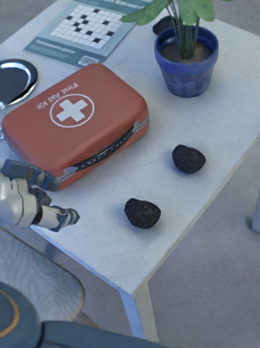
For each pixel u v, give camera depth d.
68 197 0.950
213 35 1.007
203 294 1.579
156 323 1.541
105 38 1.203
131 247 0.875
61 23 1.260
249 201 1.758
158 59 0.997
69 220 0.694
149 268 0.848
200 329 1.513
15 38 1.253
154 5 0.855
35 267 1.198
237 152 0.968
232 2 2.428
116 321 1.559
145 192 0.938
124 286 0.834
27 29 1.269
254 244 1.659
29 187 0.735
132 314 1.020
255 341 1.468
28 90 1.122
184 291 1.593
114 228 0.901
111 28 1.224
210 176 0.942
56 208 0.678
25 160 0.932
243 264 1.622
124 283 0.837
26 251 1.225
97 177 0.970
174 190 0.933
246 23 2.322
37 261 1.206
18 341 0.279
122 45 1.187
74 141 0.921
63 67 1.165
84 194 0.950
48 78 1.148
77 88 0.999
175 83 1.025
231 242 1.674
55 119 0.956
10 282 1.184
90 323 1.280
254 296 1.554
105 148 0.948
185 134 1.007
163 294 1.595
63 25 1.254
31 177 0.715
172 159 0.975
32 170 0.717
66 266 1.691
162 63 0.991
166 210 0.911
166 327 1.530
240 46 1.143
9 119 0.968
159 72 1.119
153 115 1.046
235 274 1.606
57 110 0.969
